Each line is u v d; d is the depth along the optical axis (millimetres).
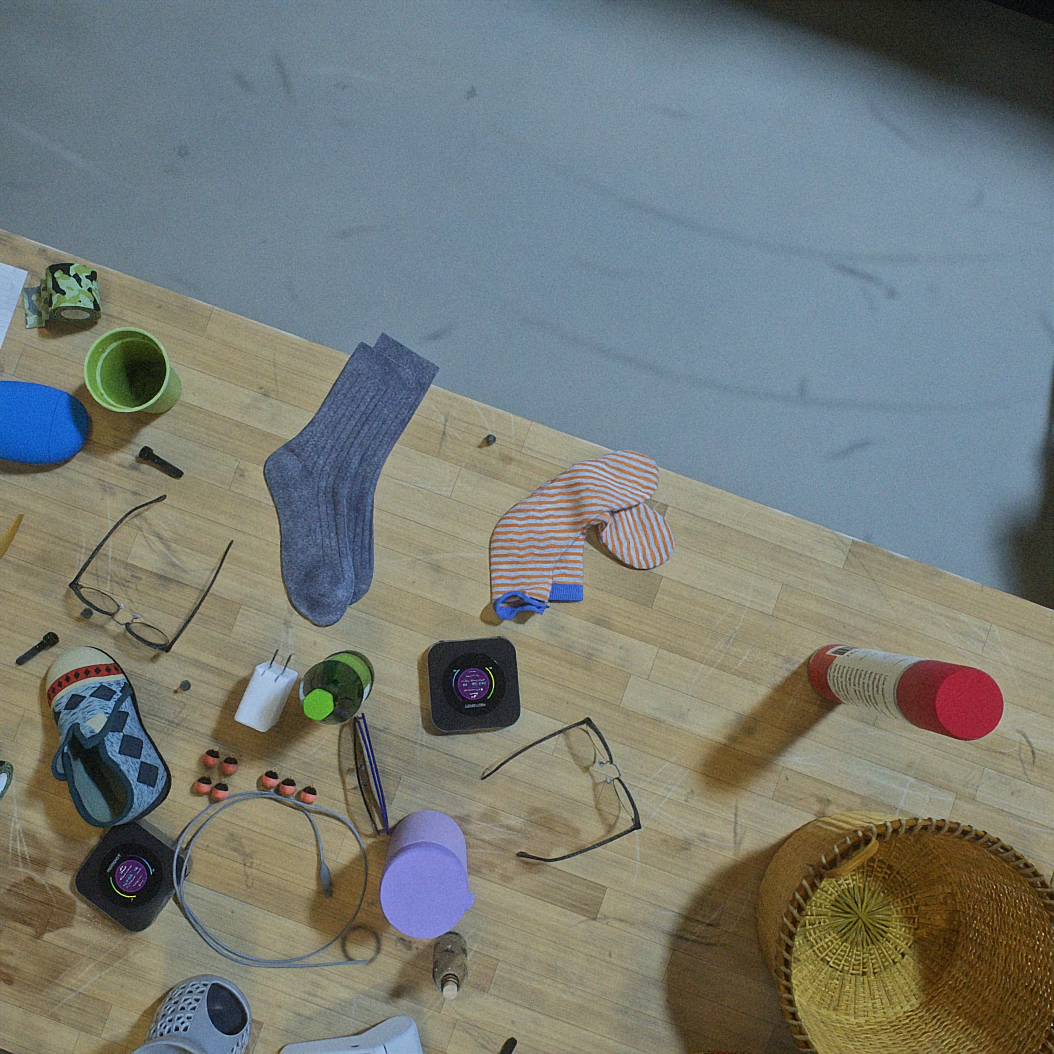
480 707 882
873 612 906
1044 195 1734
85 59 1744
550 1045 890
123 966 893
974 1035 824
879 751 901
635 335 1724
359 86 1742
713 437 1716
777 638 905
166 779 880
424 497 910
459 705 882
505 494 910
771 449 1716
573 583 898
